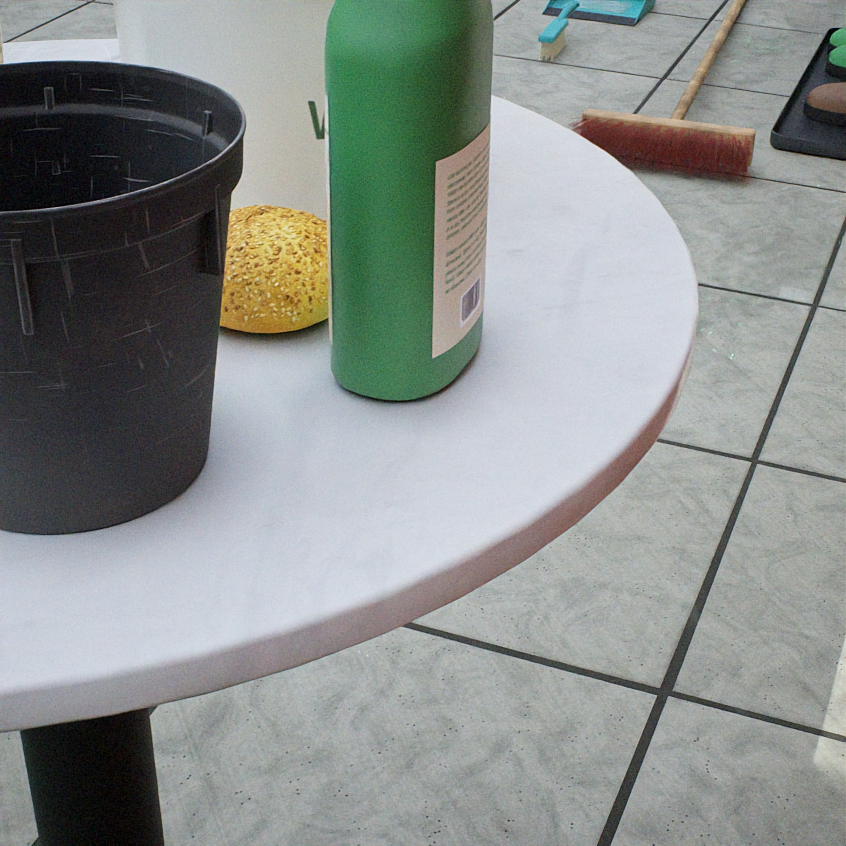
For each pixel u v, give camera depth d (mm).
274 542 477
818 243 2403
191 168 504
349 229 518
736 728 1445
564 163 753
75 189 525
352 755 1408
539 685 1496
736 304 2214
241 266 580
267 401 551
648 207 708
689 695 1488
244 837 1319
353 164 504
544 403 553
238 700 1470
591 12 3450
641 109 2921
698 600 1618
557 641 1554
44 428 450
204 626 441
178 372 466
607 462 522
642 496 1782
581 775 1391
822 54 3224
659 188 2585
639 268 651
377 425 538
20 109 512
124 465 469
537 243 672
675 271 649
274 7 610
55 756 783
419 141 496
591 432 536
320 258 589
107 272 425
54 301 423
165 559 468
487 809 1352
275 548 474
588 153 766
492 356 582
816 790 1376
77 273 420
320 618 447
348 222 516
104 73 509
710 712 1464
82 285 423
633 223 692
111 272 425
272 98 633
